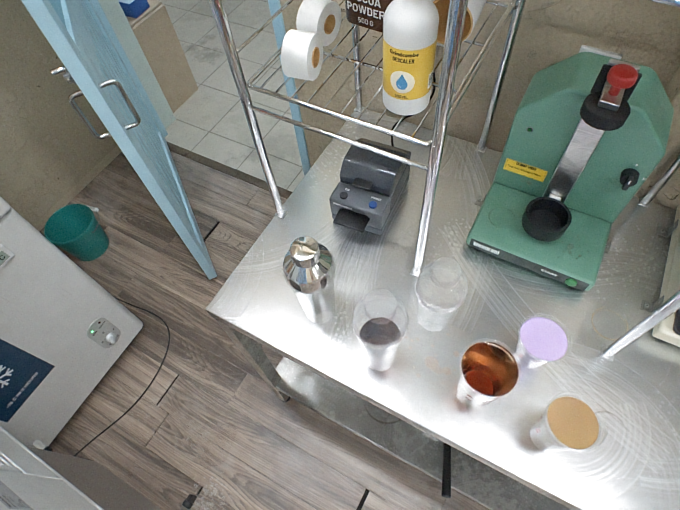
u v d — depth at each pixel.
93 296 1.444
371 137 1.161
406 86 0.617
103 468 1.345
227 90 2.549
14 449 0.939
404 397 0.807
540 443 0.718
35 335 1.297
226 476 1.479
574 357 0.824
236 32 2.858
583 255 0.879
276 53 0.770
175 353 1.723
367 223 0.943
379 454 1.487
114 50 1.822
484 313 0.883
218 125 2.396
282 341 0.879
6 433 1.013
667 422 0.753
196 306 1.826
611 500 0.699
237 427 1.562
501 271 0.930
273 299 0.929
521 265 0.907
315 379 1.415
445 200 1.037
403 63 0.587
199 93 2.552
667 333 0.792
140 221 2.081
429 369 0.831
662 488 0.702
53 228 1.901
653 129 0.717
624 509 0.691
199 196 2.139
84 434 1.579
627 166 0.792
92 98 1.072
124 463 1.520
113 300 1.539
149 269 1.936
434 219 1.010
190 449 1.532
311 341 0.875
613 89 0.626
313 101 1.501
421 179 1.075
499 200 0.963
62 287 1.320
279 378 1.407
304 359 0.857
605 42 0.907
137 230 2.054
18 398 1.325
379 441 1.305
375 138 1.158
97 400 1.643
